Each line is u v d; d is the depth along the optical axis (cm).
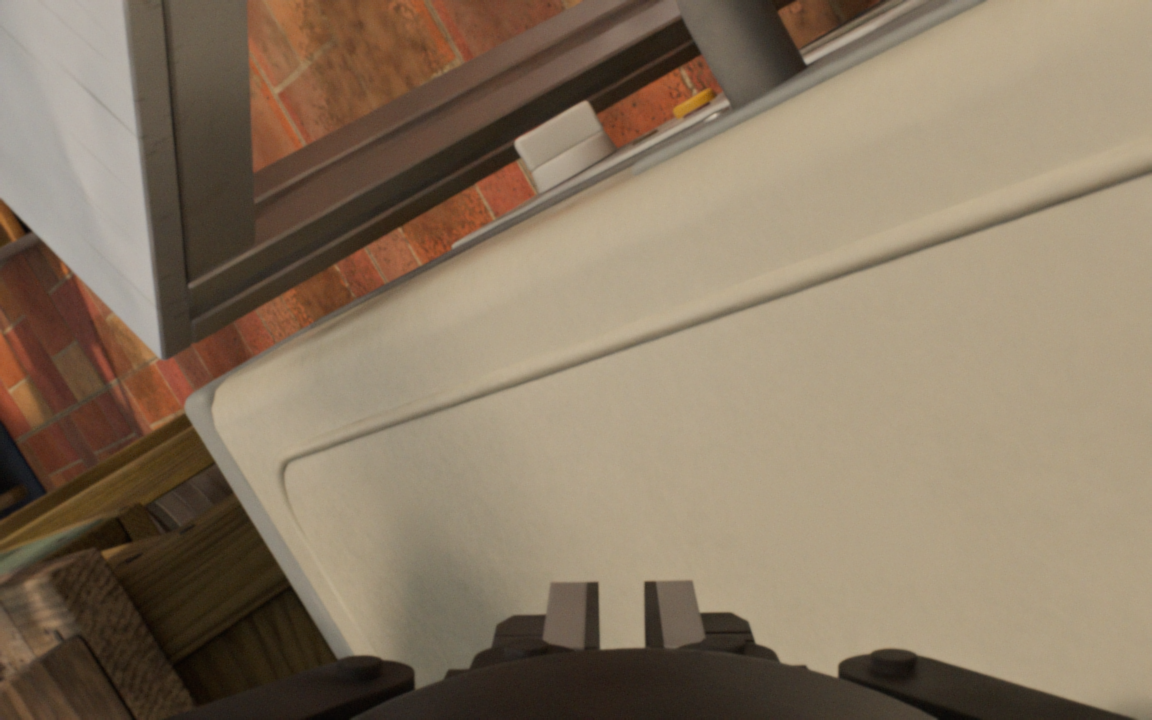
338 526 58.4
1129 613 31.4
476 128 79.9
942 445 32.9
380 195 77.6
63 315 345.5
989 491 32.6
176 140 65.6
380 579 58.0
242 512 76.0
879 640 37.9
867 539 36.3
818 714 9.2
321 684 18.2
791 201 32.6
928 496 34.0
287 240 74.6
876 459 34.7
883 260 31.4
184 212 68.7
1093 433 29.8
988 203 28.7
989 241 29.3
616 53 84.6
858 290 32.5
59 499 230.0
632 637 46.5
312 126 226.6
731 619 22.5
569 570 47.3
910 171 29.9
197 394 62.7
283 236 74.3
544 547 47.7
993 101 27.7
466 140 79.8
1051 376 29.9
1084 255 27.9
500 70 82.7
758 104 33.8
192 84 64.0
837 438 35.3
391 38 200.8
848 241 32.0
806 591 39.0
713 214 34.6
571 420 43.0
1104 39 25.6
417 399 48.9
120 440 360.0
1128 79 25.6
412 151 78.4
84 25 62.0
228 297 74.7
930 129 29.0
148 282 70.3
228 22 63.2
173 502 219.4
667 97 169.0
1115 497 30.2
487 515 49.4
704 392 38.0
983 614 34.6
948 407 32.3
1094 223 27.4
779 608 40.2
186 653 73.8
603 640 47.9
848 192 31.3
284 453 58.3
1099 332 28.5
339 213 76.2
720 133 35.0
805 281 33.3
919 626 36.5
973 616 34.9
